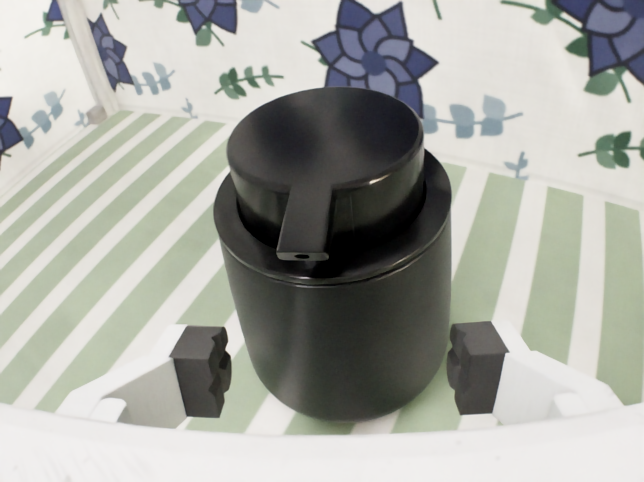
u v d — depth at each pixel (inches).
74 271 12.27
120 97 19.59
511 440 2.15
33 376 9.64
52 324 10.85
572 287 9.90
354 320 5.76
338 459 2.12
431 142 13.76
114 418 2.79
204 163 15.53
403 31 11.60
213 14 14.01
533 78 10.70
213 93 16.69
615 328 8.86
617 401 2.67
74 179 16.09
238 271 6.00
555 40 9.67
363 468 2.05
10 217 14.90
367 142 5.44
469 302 10.04
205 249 12.32
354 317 5.72
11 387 9.41
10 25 14.22
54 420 2.33
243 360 9.61
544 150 11.97
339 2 11.82
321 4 12.11
